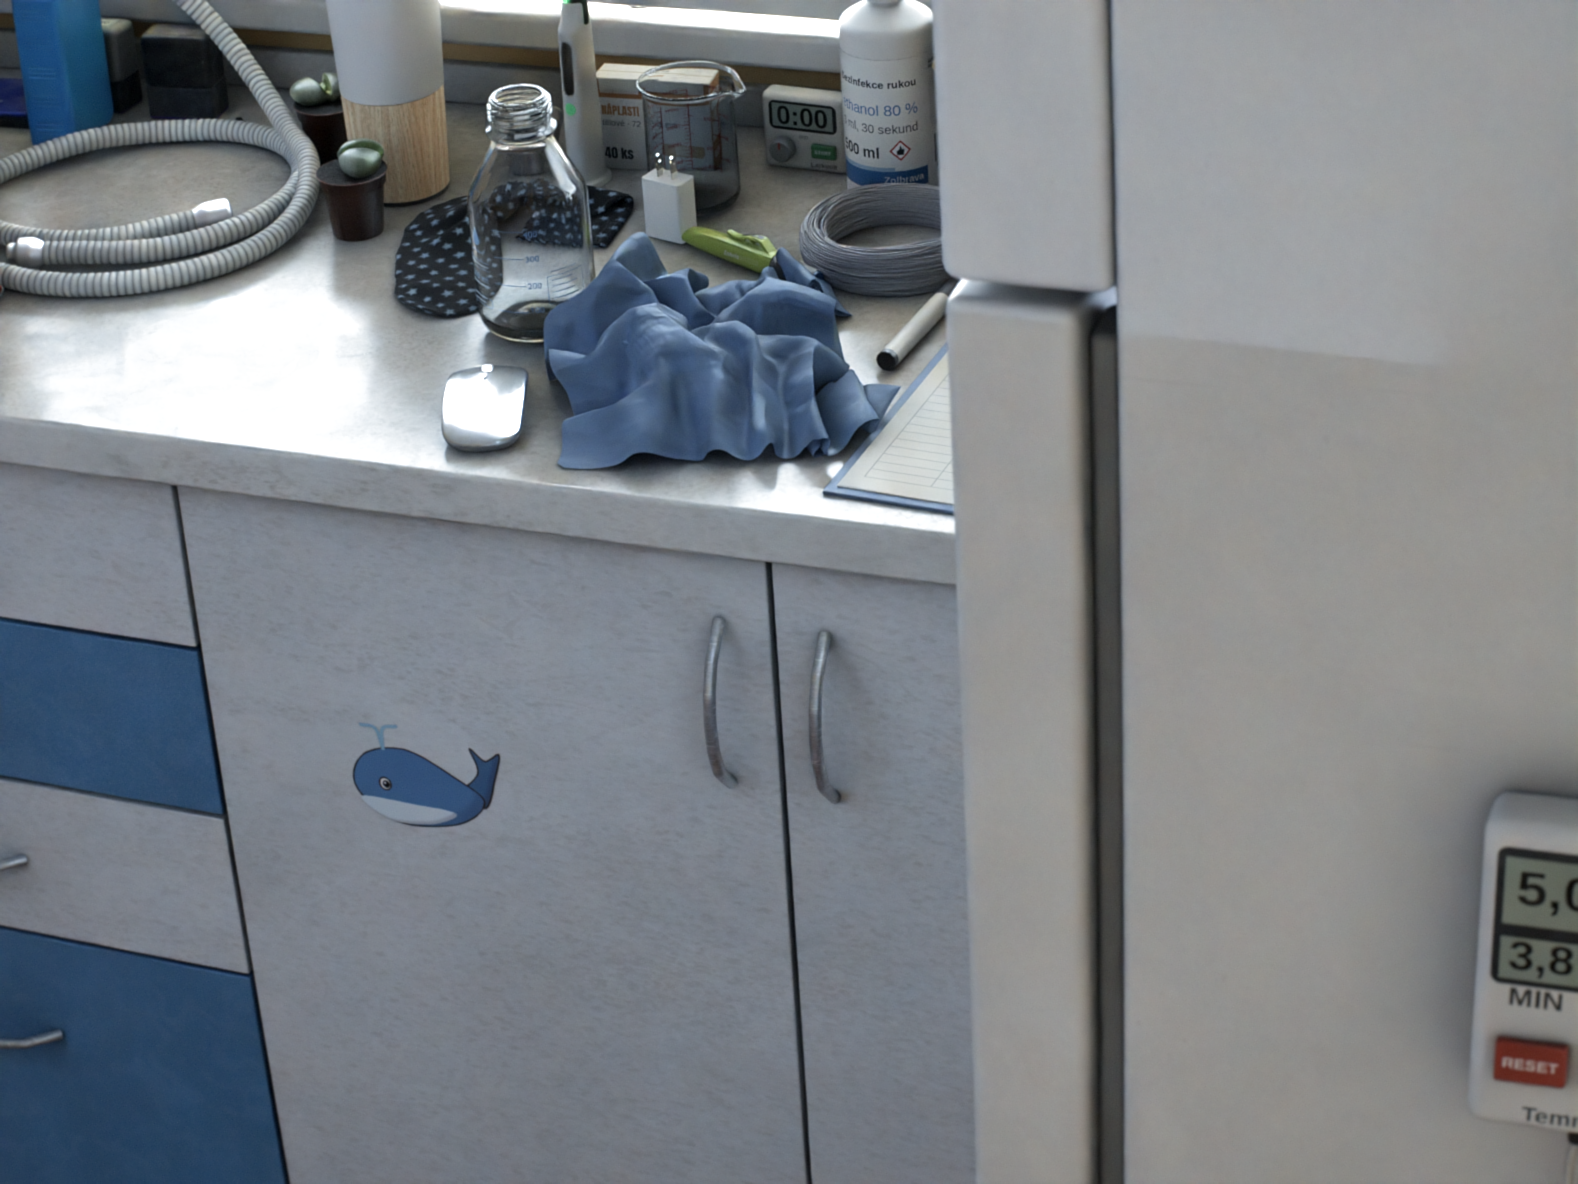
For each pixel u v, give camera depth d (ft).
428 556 8.078
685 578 7.860
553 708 8.148
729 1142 8.561
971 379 3.653
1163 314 3.537
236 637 8.382
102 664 8.570
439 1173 8.950
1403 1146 3.888
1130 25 3.412
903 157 8.854
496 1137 8.822
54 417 8.223
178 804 8.688
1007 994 3.988
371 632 8.233
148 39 9.675
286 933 8.755
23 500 8.427
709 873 8.206
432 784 8.372
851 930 8.139
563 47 9.001
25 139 9.725
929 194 8.797
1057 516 3.690
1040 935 3.936
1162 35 3.405
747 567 7.791
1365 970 3.800
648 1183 8.715
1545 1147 3.823
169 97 9.738
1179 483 3.615
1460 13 3.289
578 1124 8.705
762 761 8.011
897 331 8.343
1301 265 3.461
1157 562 3.665
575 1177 8.791
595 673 8.062
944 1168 8.366
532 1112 8.740
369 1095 8.910
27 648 8.634
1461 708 3.617
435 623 8.156
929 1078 8.257
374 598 8.186
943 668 7.732
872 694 7.827
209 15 9.535
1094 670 3.805
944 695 7.762
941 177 3.563
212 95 9.704
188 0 9.520
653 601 7.918
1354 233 3.426
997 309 3.611
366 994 8.754
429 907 8.551
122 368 8.427
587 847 8.297
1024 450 3.669
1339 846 3.742
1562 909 3.586
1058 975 3.952
